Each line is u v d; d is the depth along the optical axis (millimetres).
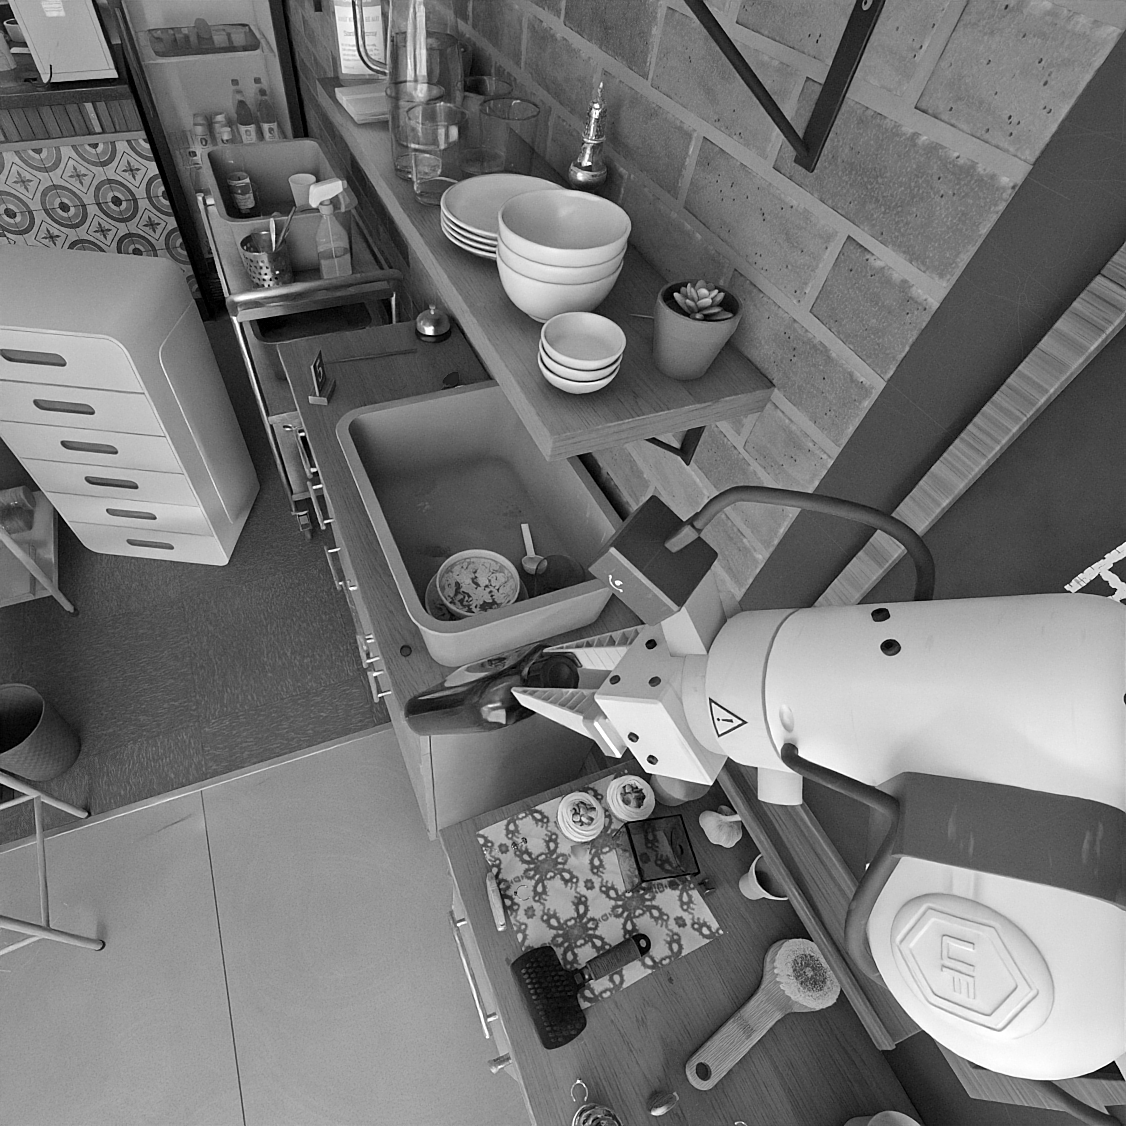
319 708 1890
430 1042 1432
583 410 579
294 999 1471
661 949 788
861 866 668
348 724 1864
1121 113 331
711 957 786
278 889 1604
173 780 1754
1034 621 191
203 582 2141
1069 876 170
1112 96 332
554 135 858
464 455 1191
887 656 218
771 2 503
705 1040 736
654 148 680
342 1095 1374
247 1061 1403
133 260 1629
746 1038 728
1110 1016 168
